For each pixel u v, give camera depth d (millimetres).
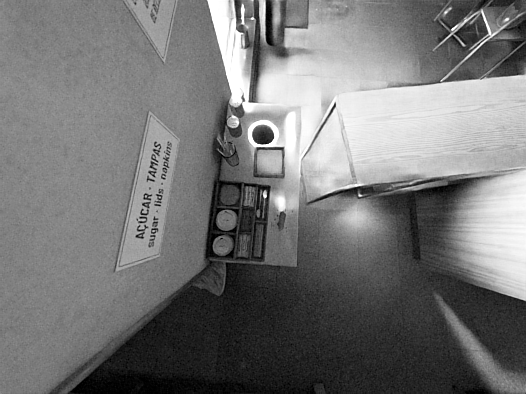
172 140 418
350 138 836
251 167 844
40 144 180
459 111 867
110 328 281
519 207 985
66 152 204
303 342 1541
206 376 1490
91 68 225
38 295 187
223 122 853
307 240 1700
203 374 1493
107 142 254
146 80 323
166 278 437
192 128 524
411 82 2033
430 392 1478
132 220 309
